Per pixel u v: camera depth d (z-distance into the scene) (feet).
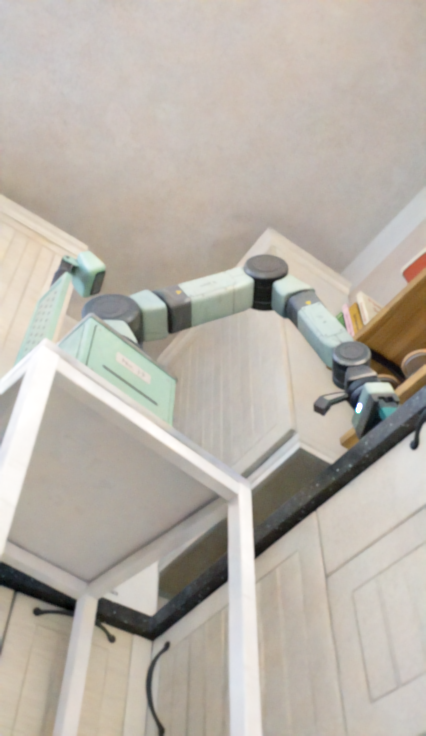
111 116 7.993
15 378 3.118
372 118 8.011
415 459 3.360
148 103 7.901
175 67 7.661
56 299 4.701
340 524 3.604
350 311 7.305
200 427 7.610
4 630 4.119
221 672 3.878
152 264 9.204
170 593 7.516
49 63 7.638
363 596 3.225
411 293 6.315
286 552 3.886
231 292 4.858
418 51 7.567
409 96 7.860
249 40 7.492
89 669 4.285
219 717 3.709
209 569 4.370
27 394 2.833
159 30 7.430
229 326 8.296
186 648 4.297
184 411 8.224
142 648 4.608
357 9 7.309
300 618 3.526
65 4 7.278
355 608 3.242
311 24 7.396
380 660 2.968
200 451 3.534
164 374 4.193
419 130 8.100
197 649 4.189
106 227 8.867
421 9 7.313
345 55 7.588
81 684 3.779
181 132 8.106
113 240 8.982
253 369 7.166
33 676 4.046
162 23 7.388
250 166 8.362
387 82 7.765
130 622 4.598
